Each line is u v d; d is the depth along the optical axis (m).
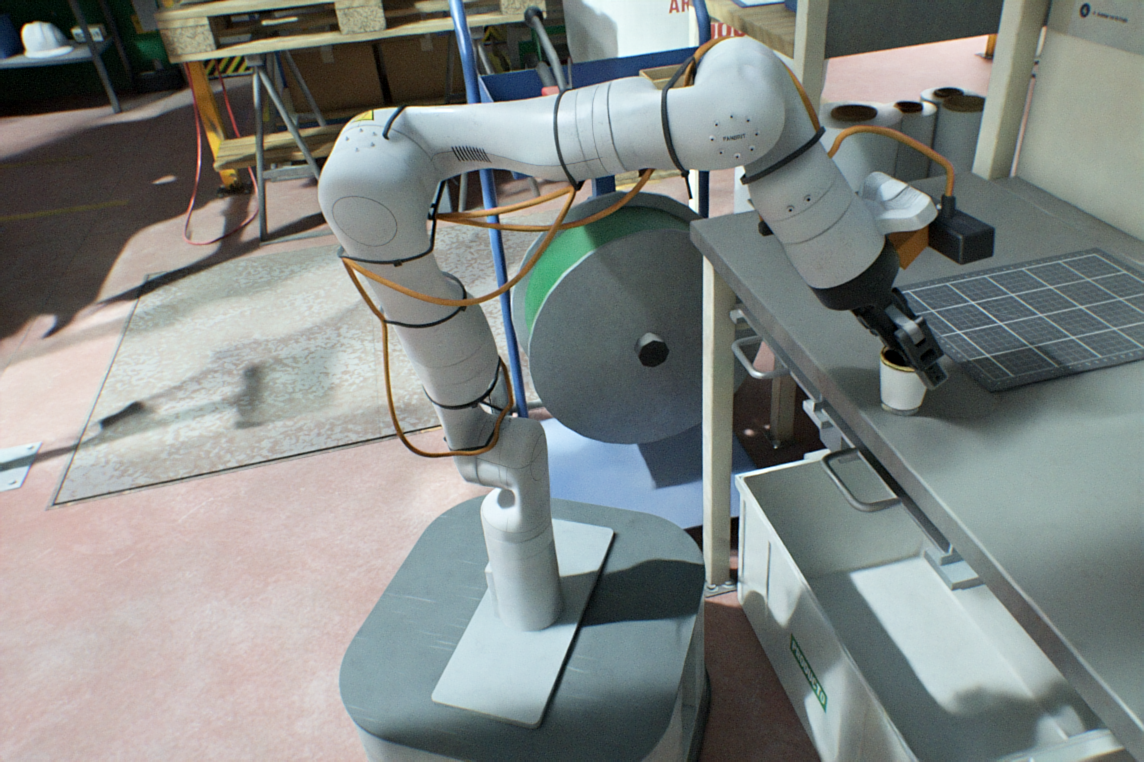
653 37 3.112
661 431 1.654
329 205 0.707
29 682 1.559
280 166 3.802
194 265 2.996
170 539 1.844
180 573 1.758
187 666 1.561
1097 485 0.724
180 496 1.961
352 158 0.692
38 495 1.999
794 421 2.035
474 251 2.941
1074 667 0.594
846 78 4.327
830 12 1.465
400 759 1.102
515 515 1.059
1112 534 0.678
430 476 1.956
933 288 1.010
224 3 2.667
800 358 0.939
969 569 0.836
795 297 1.023
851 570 1.635
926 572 1.621
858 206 0.690
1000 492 0.725
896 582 1.606
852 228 0.685
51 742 1.454
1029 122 1.227
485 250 2.942
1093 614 0.616
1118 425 0.787
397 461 2.011
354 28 2.744
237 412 2.219
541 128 0.667
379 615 1.241
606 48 3.202
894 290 0.744
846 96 4.086
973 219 0.701
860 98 4.045
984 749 1.324
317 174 3.012
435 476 1.955
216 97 4.838
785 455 1.934
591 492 1.741
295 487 1.959
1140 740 0.548
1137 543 0.668
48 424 2.239
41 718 1.494
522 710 1.084
